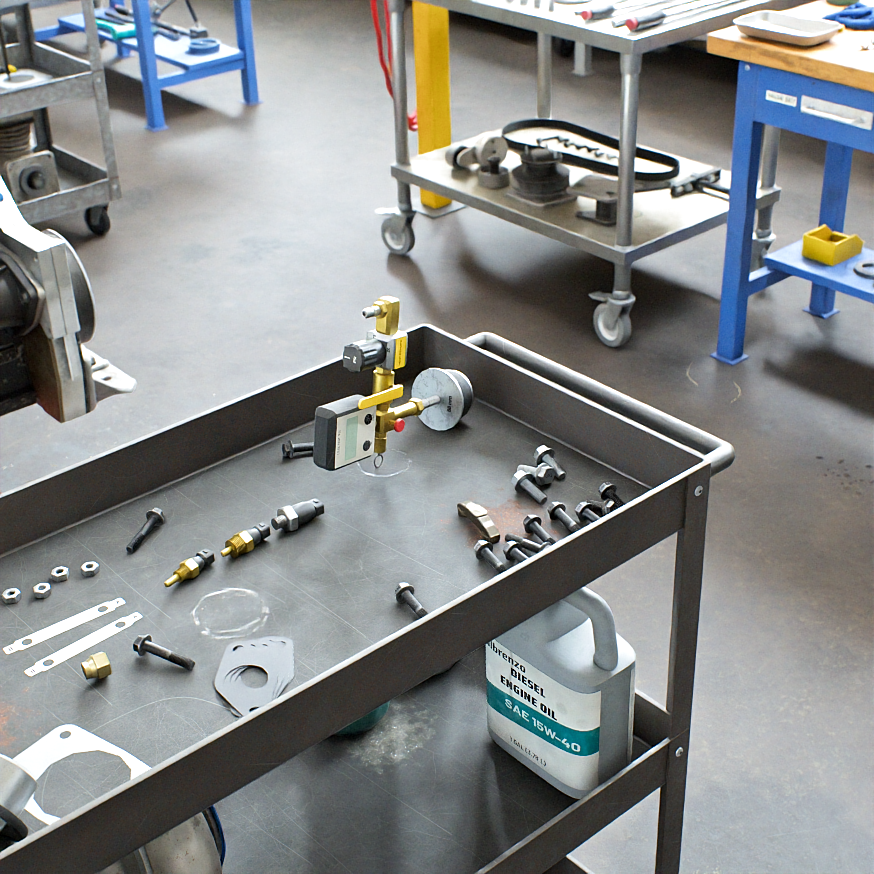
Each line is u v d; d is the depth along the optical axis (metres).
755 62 3.337
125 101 5.978
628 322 3.834
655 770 1.732
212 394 3.735
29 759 1.281
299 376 1.751
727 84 5.937
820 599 2.904
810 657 2.748
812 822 2.381
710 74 6.066
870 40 3.323
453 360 1.842
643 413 1.710
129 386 3.049
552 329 4.006
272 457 1.721
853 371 3.741
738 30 3.376
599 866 2.312
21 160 4.522
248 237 4.654
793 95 3.326
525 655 1.692
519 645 1.695
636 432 1.623
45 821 1.214
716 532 3.121
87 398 2.825
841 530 3.114
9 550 1.562
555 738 1.706
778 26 3.417
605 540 1.478
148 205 4.930
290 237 4.644
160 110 5.617
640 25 3.438
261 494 1.651
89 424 3.616
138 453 1.631
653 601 2.914
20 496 1.546
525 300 4.176
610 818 1.701
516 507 1.611
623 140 3.579
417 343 1.867
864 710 2.614
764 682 2.689
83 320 2.953
